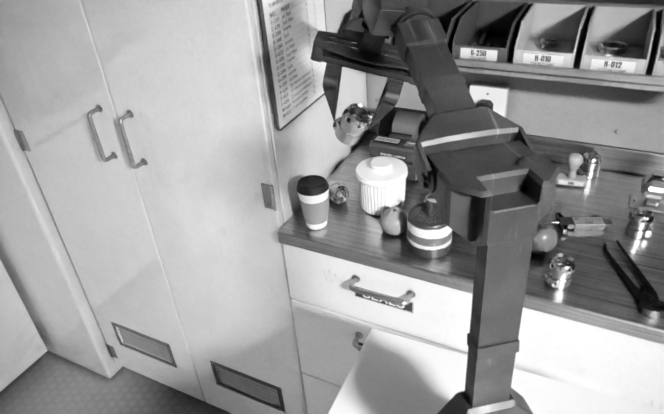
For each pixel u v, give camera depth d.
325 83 0.733
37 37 1.203
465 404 0.562
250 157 1.101
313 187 1.084
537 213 0.441
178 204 1.290
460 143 0.500
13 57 1.279
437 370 0.832
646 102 1.150
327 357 1.325
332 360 1.323
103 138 1.286
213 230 1.281
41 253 1.701
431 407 0.779
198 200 1.248
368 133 1.515
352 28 1.195
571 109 1.227
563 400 0.774
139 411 1.869
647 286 0.931
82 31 1.129
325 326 1.265
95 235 1.537
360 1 0.673
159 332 1.669
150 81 1.116
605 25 1.103
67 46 1.174
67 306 1.820
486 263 0.458
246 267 1.299
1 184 1.584
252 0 0.930
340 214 1.190
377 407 0.785
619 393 0.980
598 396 0.776
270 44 0.975
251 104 1.027
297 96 1.096
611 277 0.971
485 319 0.493
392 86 0.731
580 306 0.918
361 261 1.084
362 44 0.707
